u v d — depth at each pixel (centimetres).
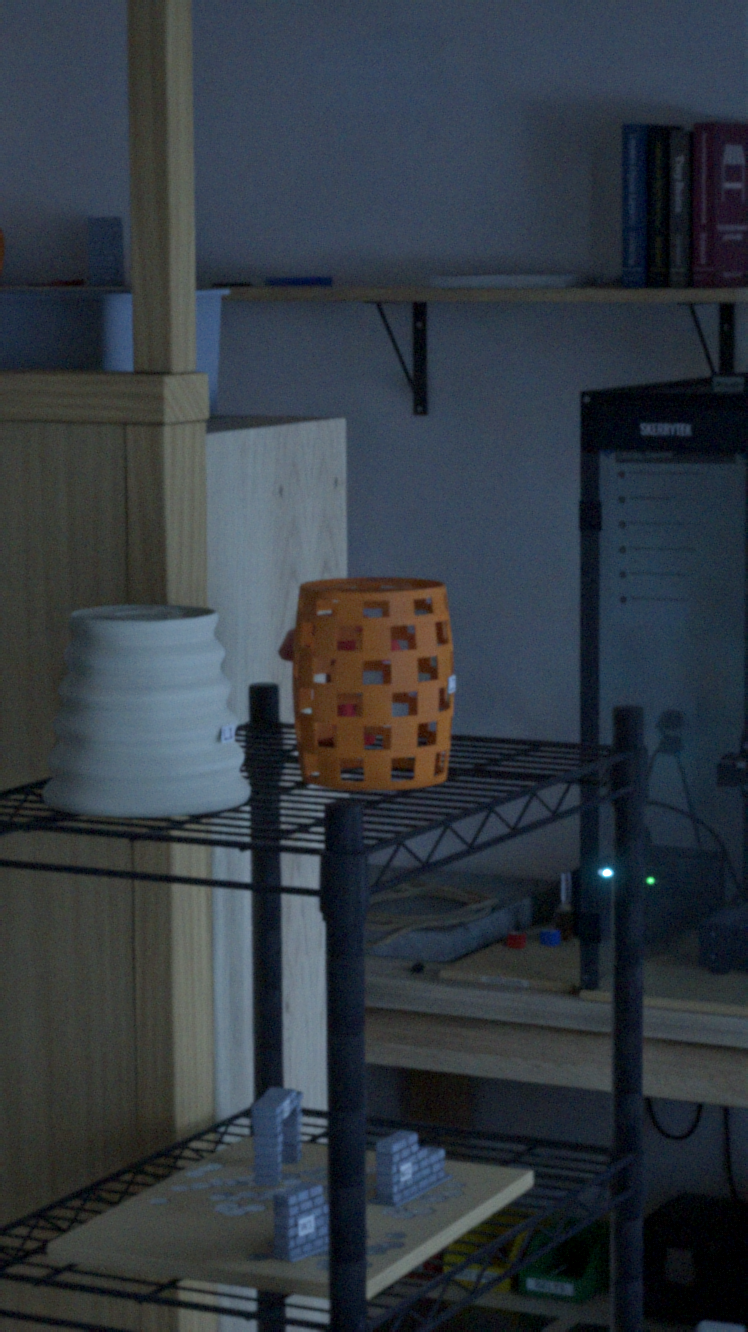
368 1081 537.4
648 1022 434.7
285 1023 284.1
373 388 522.1
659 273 480.6
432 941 462.0
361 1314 215.9
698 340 496.5
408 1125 266.2
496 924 474.8
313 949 287.9
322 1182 245.3
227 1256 227.8
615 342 502.6
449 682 236.7
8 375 265.0
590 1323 487.4
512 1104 526.0
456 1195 241.7
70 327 273.5
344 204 520.5
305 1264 225.9
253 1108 243.7
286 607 280.3
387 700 233.4
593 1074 442.7
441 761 248.0
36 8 541.7
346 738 234.2
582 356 505.3
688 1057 436.1
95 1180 270.9
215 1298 273.6
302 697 241.4
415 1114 527.2
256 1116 243.7
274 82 523.5
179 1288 225.3
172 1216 237.1
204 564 265.6
